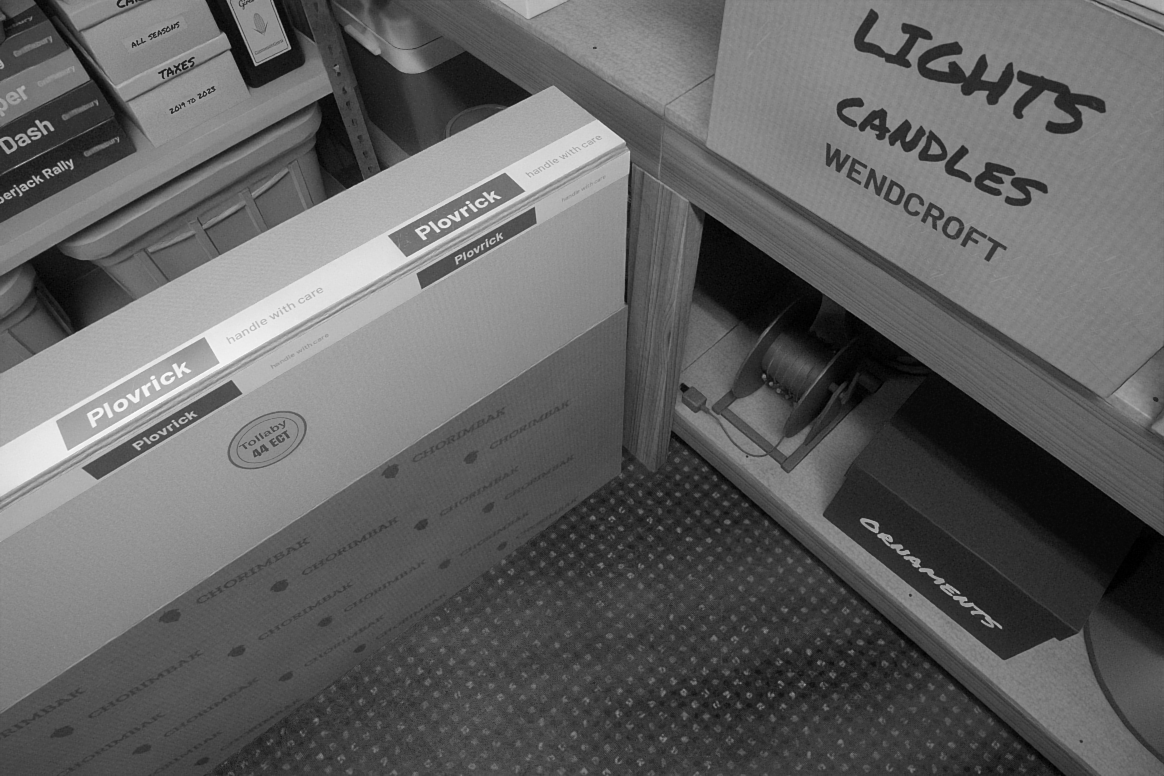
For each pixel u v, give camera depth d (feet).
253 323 2.053
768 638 3.995
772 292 4.475
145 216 3.903
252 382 2.067
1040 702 3.174
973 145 1.612
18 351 3.947
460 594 4.184
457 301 2.412
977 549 2.931
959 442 3.194
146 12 3.362
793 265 2.403
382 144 5.340
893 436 3.221
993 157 1.594
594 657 3.973
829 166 1.963
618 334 3.277
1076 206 1.518
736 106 2.081
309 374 2.198
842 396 3.575
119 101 3.789
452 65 4.544
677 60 2.538
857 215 1.995
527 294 2.638
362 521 2.970
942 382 3.363
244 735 3.680
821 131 1.910
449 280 2.315
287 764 3.722
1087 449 1.928
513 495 3.756
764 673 3.897
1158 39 1.219
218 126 3.880
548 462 3.751
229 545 2.522
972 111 1.565
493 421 3.096
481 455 3.236
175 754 3.331
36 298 3.918
